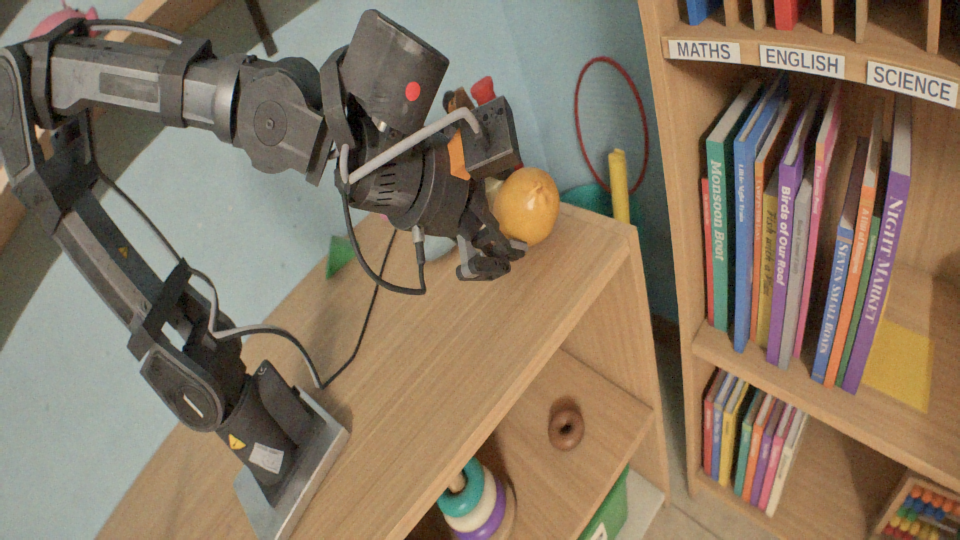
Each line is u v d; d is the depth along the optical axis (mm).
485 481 534
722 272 469
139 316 230
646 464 741
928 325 382
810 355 443
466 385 379
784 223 355
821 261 429
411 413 378
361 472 348
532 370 376
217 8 463
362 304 542
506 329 411
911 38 204
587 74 774
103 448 416
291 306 630
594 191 903
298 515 325
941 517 368
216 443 452
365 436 377
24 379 281
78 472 372
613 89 766
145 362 231
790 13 254
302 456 359
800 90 480
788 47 249
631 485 787
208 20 457
